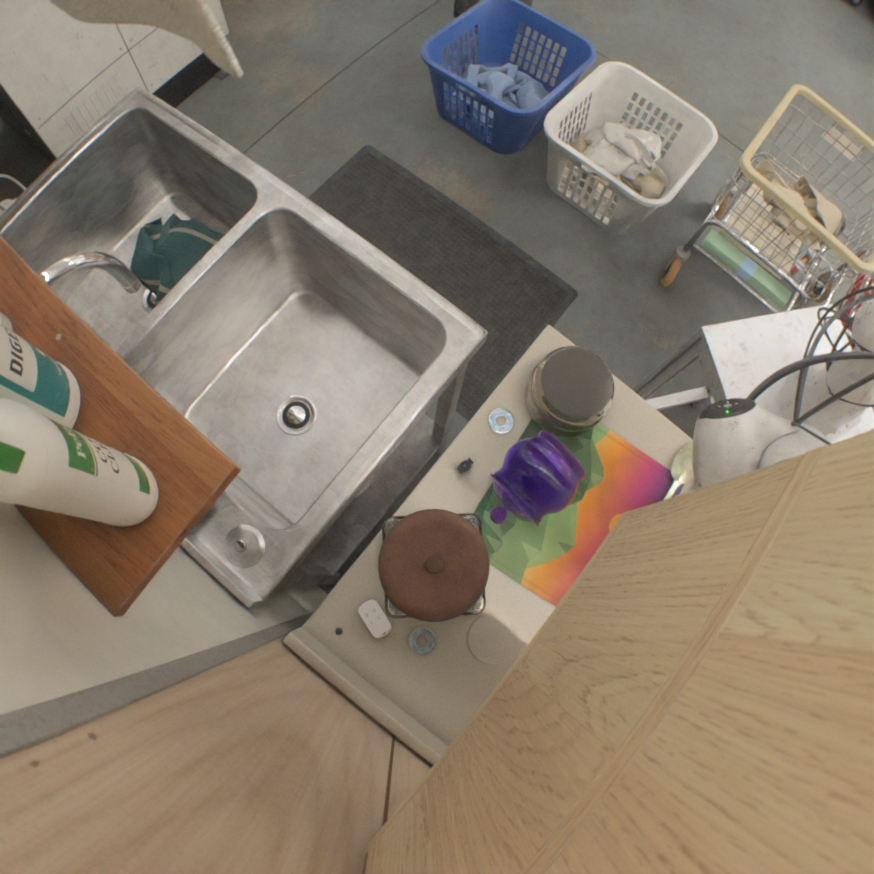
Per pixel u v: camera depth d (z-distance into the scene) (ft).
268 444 4.082
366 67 7.189
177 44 6.129
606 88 6.525
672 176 6.936
